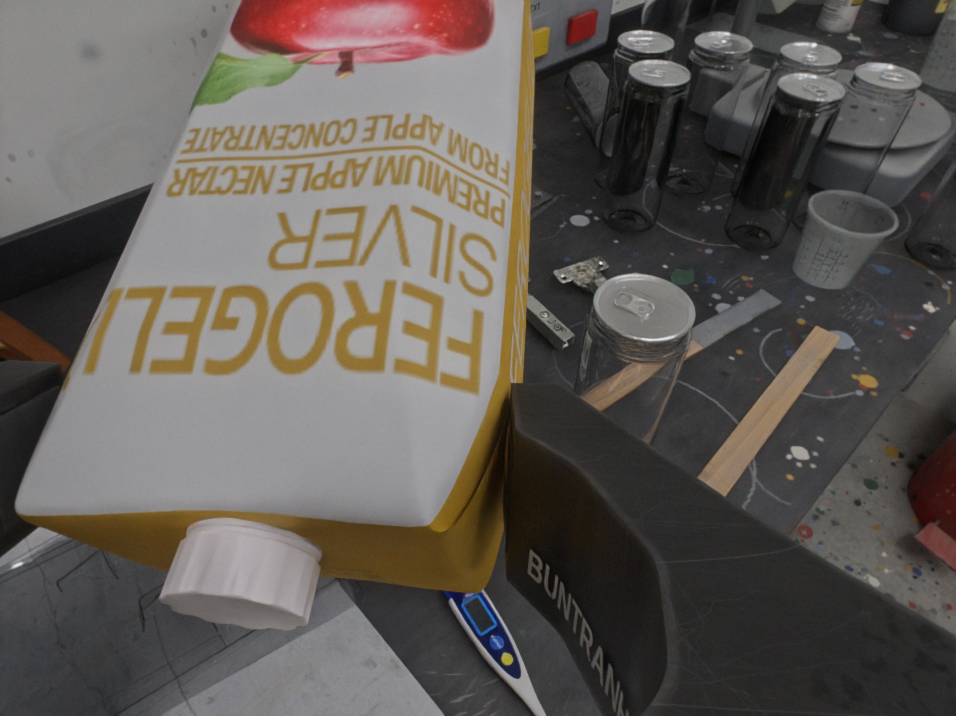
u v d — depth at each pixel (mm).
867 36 1175
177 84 651
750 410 539
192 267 99
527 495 86
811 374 569
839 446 517
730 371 575
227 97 120
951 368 1604
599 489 70
